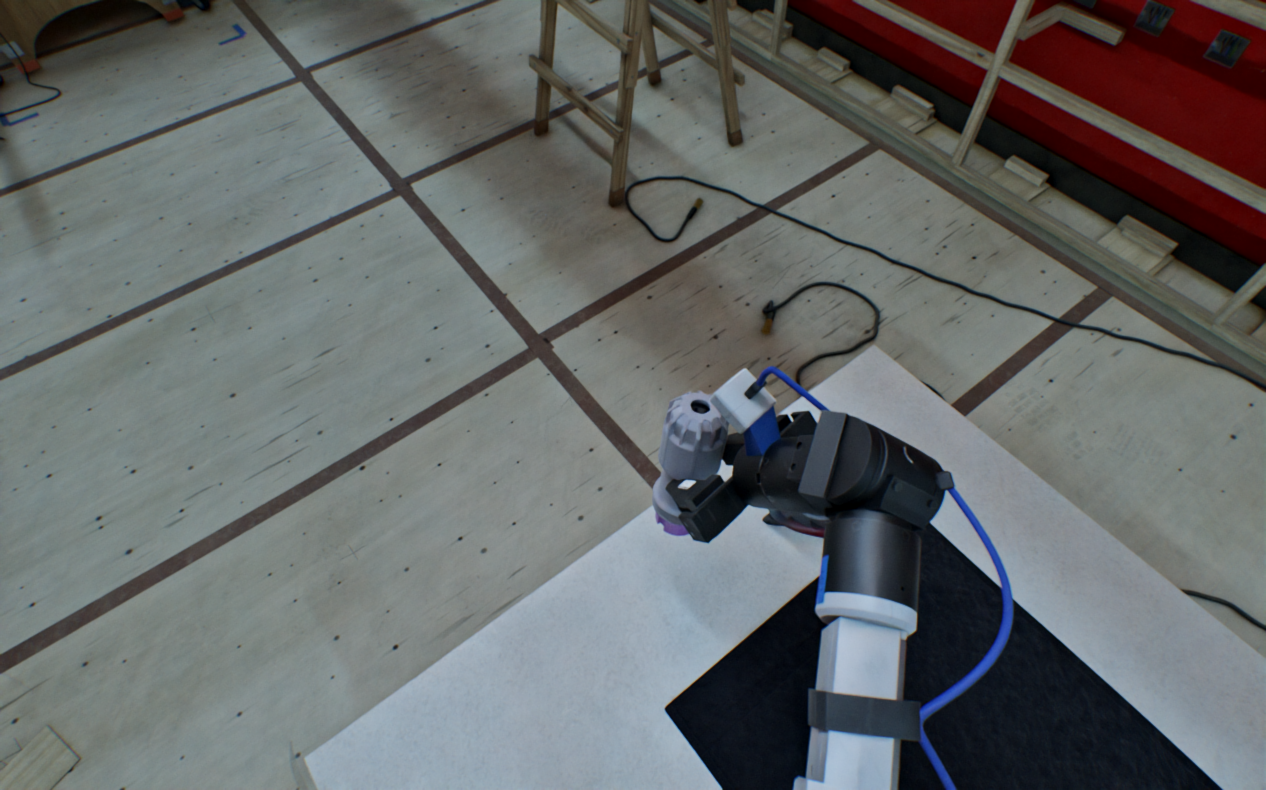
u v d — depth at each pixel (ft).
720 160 8.197
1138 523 5.505
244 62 9.674
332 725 4.817
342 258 7.425
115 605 5.336
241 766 4.686
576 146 8.417
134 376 6.593
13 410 6.404
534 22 10.087
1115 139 6.994
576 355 6.602
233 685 4.983
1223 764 2.391
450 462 5.977
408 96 9.105
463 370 6.535
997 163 8.039
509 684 2.597
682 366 6.496
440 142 8.530
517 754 2.464
